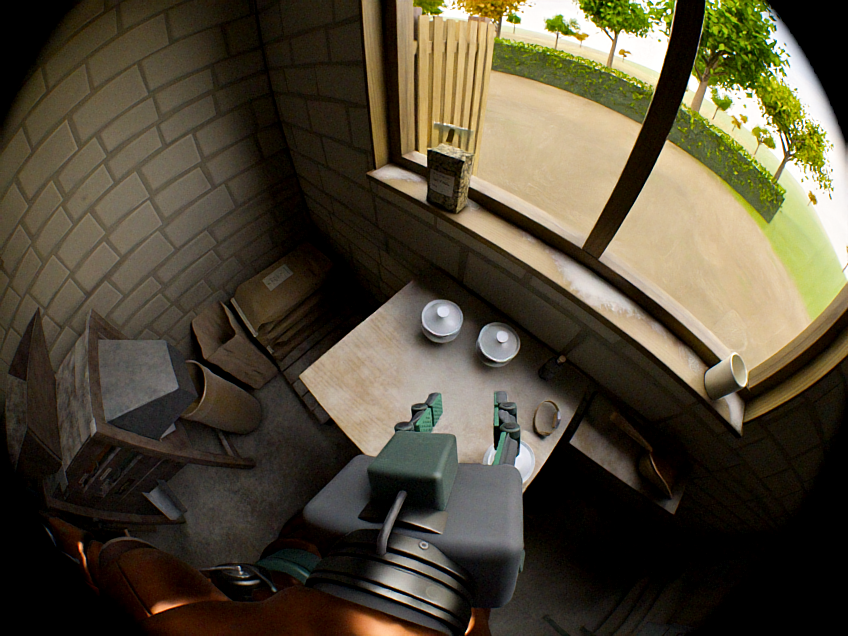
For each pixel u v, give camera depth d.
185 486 0.913
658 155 0.267
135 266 0.732
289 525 0.795
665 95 0.202
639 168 0.303
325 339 1.481
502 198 0.571
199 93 0.608
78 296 0.496
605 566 0.667
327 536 0.076
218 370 1.416
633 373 0.465
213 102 0.678
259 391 1.370
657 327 0.403
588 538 0.820
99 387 0.399
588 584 0.615
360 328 0.675
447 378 0.597
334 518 0.079
